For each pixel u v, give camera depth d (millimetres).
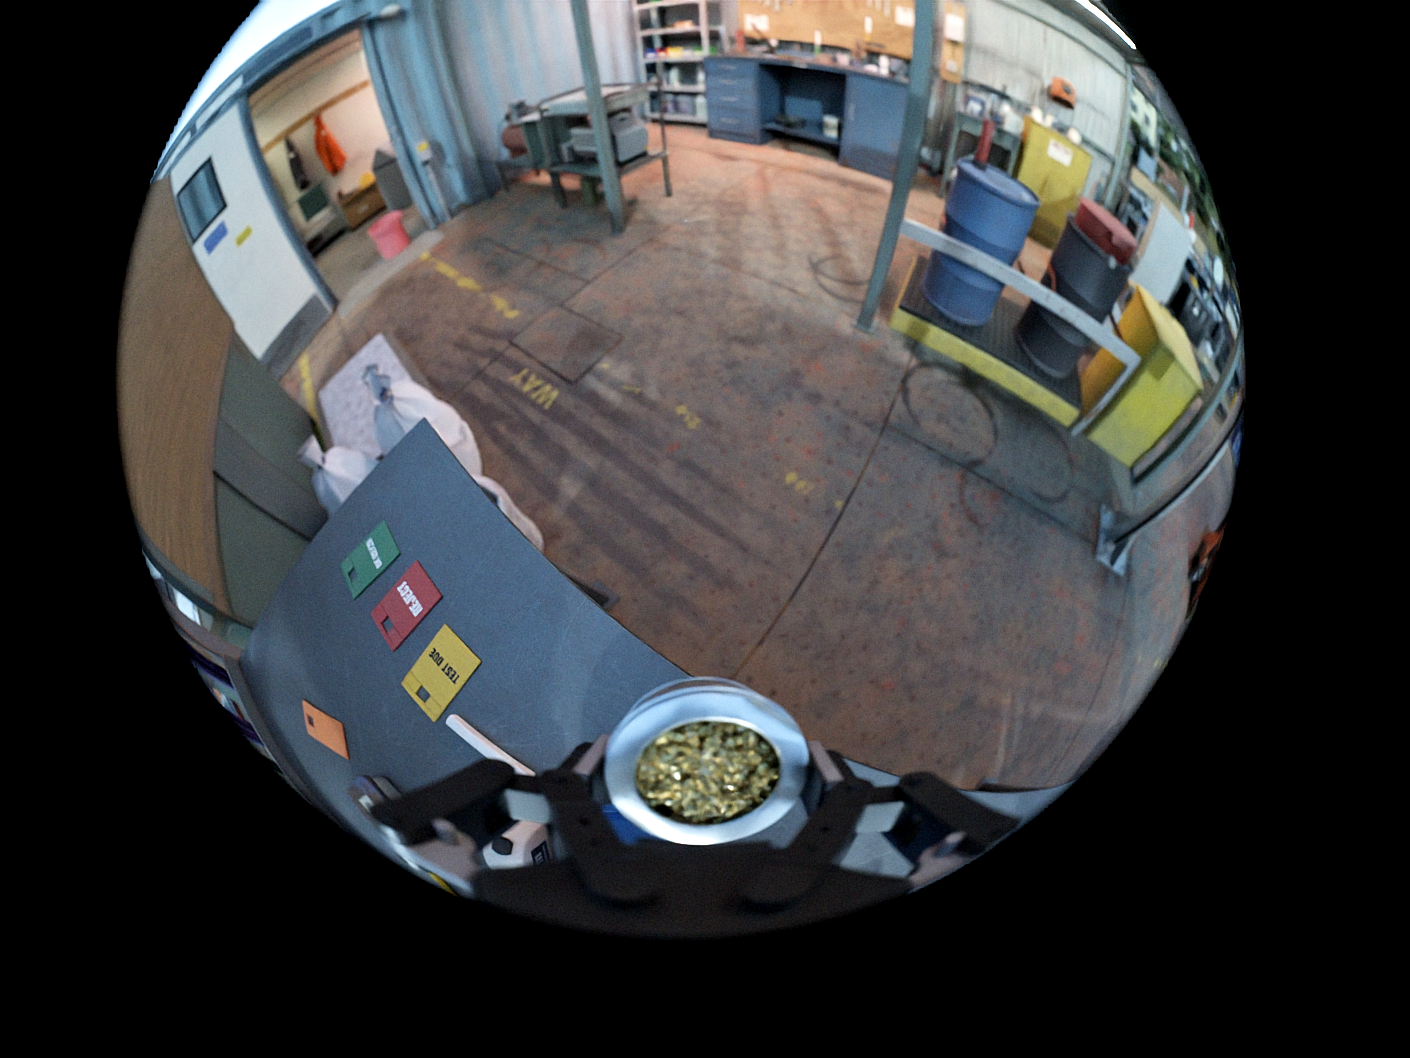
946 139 2464
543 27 2359
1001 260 1071
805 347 1516
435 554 292
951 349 1382
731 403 1376
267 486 660
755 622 905
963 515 999
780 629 883
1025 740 401
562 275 1979
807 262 1885
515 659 235
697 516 1124
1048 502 939
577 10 1159
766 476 1187
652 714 88
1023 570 820
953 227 1167
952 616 803
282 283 1617
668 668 232
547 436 1344
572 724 201
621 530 1111
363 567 274
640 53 3201
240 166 913
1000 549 892
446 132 2330
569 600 269
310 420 1390
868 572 949
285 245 1551
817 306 1666
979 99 1740
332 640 216
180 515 190
